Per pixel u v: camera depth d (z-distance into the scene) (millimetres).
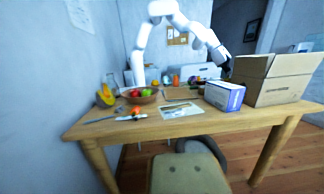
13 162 285
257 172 774
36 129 353
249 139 1313
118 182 953
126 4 1743
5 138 274
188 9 1851
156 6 634
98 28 932
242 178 911
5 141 274
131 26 1875
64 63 507
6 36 297
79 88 599
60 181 419
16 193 283
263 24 2143
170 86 1023
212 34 692
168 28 1933
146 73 1342
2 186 258
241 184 869
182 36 2007
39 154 354
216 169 516
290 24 1907
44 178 360
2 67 283
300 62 445
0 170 258
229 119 465
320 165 953
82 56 657
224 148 1217
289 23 1919
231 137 1367
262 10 2335
